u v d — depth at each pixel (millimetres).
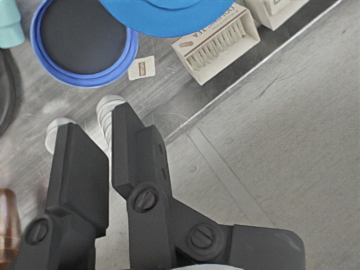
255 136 580
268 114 593
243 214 506
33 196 721
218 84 658
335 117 521
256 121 598
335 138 501
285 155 528
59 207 105
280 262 81
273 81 633
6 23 456
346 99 529
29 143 639
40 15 502
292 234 84
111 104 596
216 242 87
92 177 128
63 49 555
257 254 84
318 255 421
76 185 114
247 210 503
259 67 637
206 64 665
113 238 612
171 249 86
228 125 627
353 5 641
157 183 105
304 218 456
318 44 629
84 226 114
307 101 566
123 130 114
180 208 97
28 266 96
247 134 591
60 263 107
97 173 133
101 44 576
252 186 526
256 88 646
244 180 540
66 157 117
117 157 107
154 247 86
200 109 643
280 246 83
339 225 428
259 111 608
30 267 95
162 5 211
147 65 634
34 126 622
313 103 557
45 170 693
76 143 124
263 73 659
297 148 524
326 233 431
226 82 650
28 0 494
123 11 205
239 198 522
